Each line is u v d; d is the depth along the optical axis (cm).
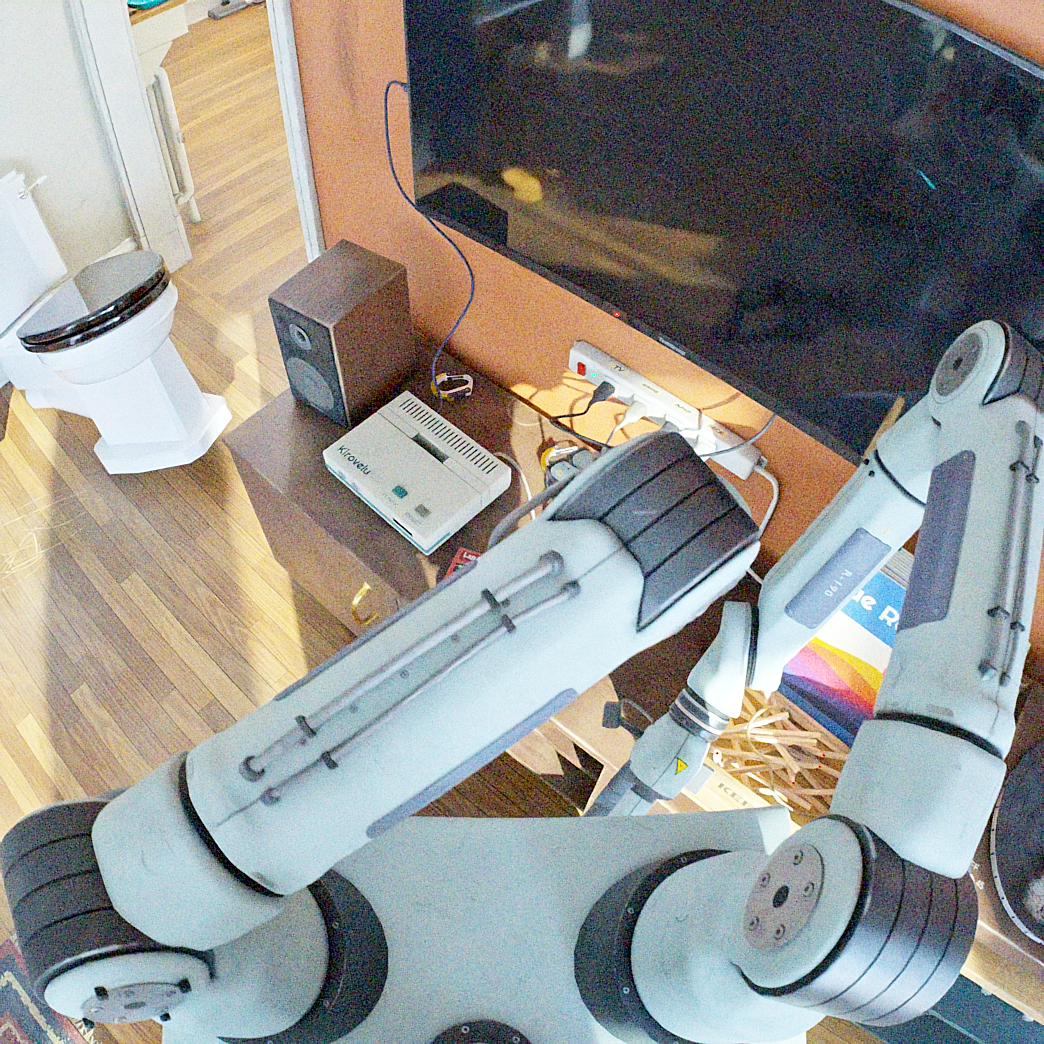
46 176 185.0
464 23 89.1
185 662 175.5
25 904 33.5
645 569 40.8
